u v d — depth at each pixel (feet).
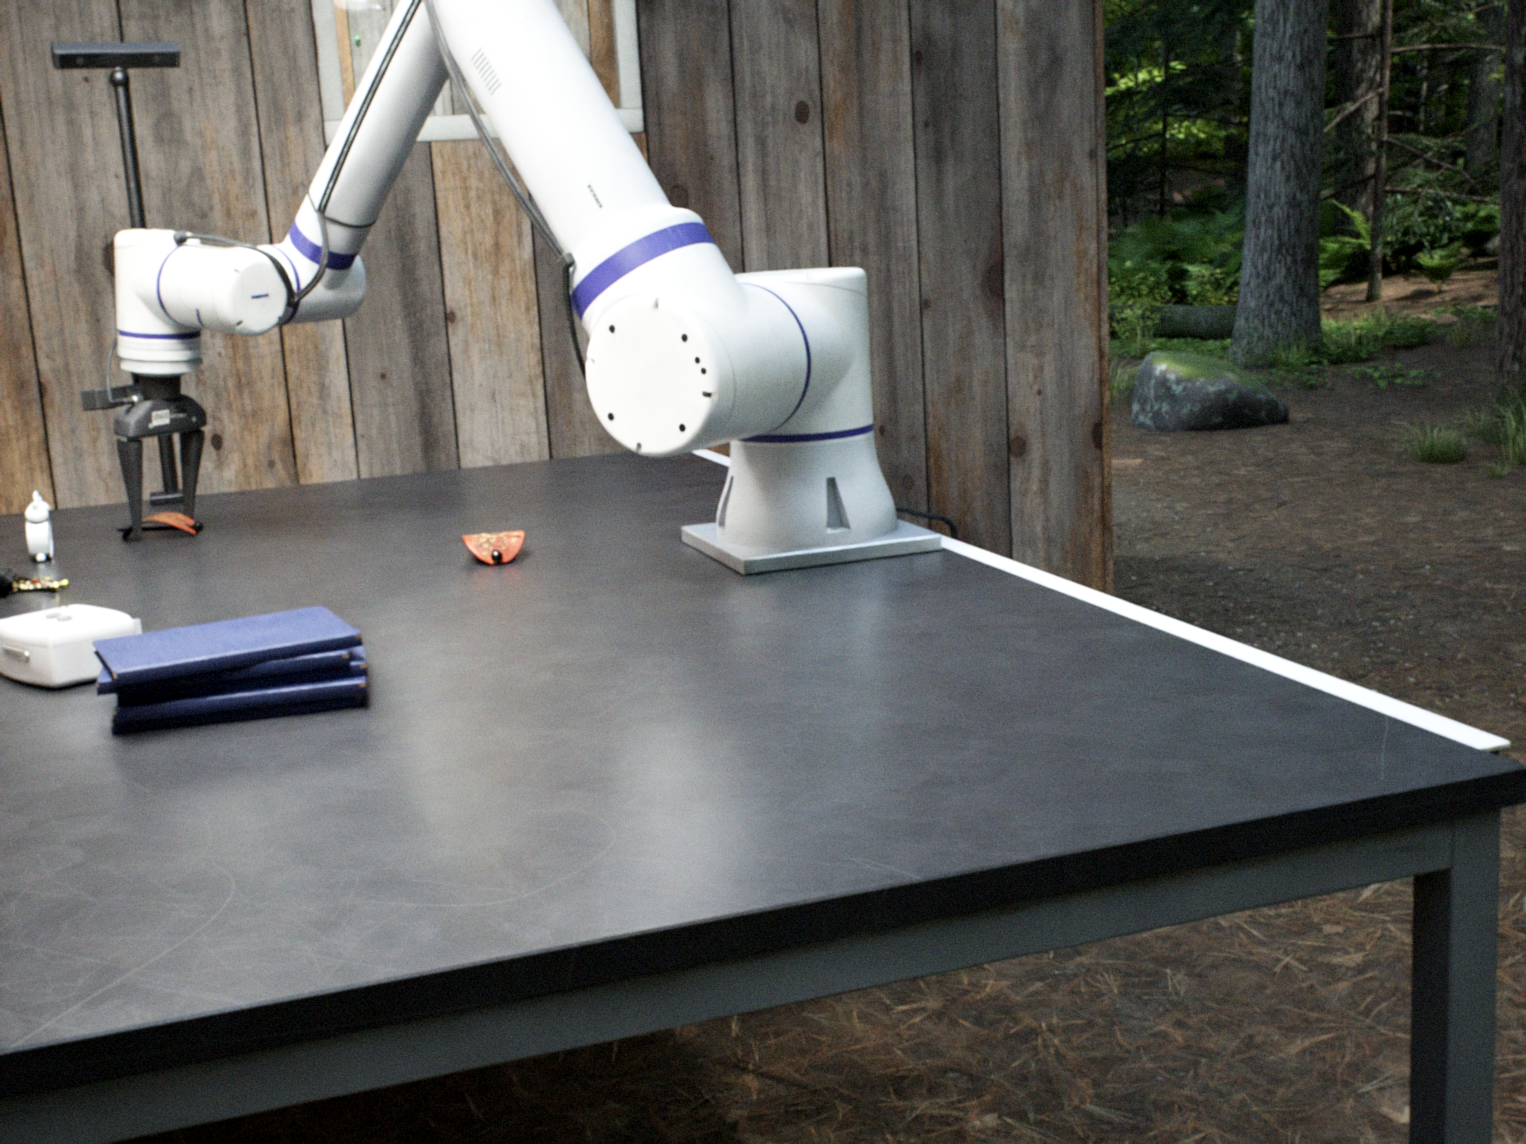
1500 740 3.819
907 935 3.251
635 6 10.903
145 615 5.900
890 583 5.714
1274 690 4.259
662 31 10.900
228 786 3.990
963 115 11.609
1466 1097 3.759
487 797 3.806
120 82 8.096
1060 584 5.598
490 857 3.442
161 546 7.241
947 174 11.644
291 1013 2.867
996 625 5.070
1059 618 5.109
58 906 3.319
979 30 11.544
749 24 11.062
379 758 4.136
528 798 3.783
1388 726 3.929
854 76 11.332
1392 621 14.961
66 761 4.261
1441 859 3.628
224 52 10.137
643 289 5.547
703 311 5.503
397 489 8.458
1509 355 23.969
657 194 5.755
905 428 11.858
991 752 3.911
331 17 10.323
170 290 6.938
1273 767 3.700
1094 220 12.034
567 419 11.126
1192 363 27.901
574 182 5.681
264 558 6.829
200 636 4.724
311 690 4.541
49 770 4.195
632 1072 7.845
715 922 3.085
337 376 10.640
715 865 3.330
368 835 3.610
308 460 10.671
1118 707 4.195
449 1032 2.995
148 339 7.111
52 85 9.887
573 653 5.034
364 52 21.597
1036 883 3.284
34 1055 2.746
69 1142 2.819
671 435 5.547
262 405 10.533
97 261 10.114
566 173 5.688
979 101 11.628
